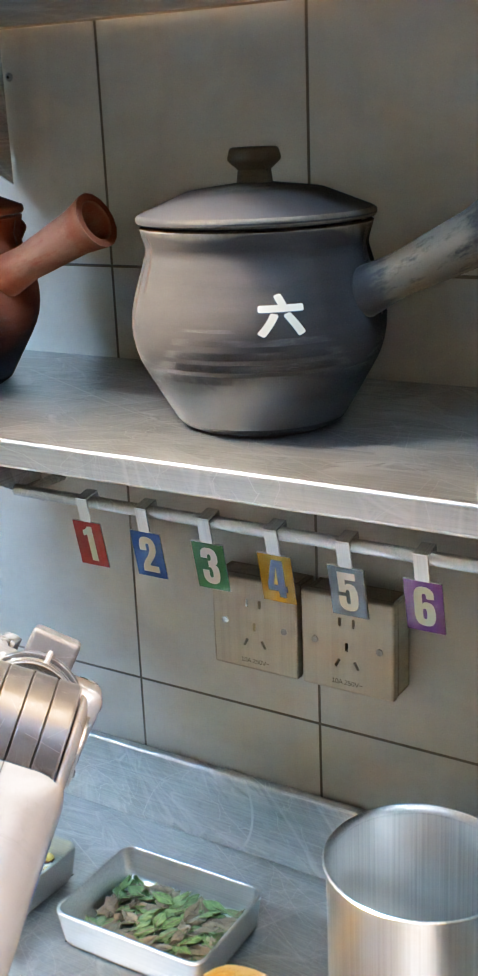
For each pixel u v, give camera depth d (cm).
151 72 95.6
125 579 112.6
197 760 113.1
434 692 97.5
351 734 103.2
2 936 52.3
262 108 91.2
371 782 103.5
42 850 56.5
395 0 83.5
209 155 94.9
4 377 94.8
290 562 93.8
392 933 78.9
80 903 102.4
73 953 99.5
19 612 121.8
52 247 85.6
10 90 103.8
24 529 118.1
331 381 73.8
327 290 71.6
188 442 75.6
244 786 109.5
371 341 74.7
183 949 97.5
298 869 108.8
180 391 75.3
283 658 100.6
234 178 94.2
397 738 100.7
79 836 115.8
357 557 97.8
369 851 90.8
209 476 69.9
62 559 116.4
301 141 90.2
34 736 59.0
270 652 101.2
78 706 62.5
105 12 92.2
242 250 70.4
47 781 58.4
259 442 74.9
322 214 70.4
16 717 59.1
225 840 112.8
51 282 107.3
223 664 108.9
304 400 74.0
